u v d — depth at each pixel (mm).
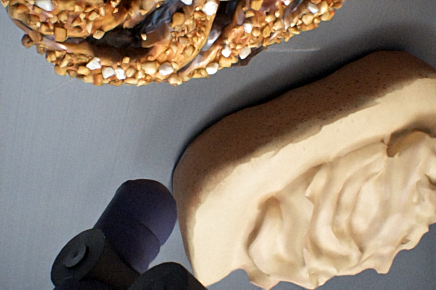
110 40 255
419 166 329
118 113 308
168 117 321
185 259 393
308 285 340
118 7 250
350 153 329
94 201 336
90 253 145
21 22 238
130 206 150
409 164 330
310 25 277
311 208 325
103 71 252
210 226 327
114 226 148
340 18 324
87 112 300
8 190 310
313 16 274
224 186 317
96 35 242
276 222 329
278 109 327
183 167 333
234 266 352
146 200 150
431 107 335
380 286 509
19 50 268
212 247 335
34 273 351
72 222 339
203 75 272
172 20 251
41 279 356
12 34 262
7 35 261
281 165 316
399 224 342
